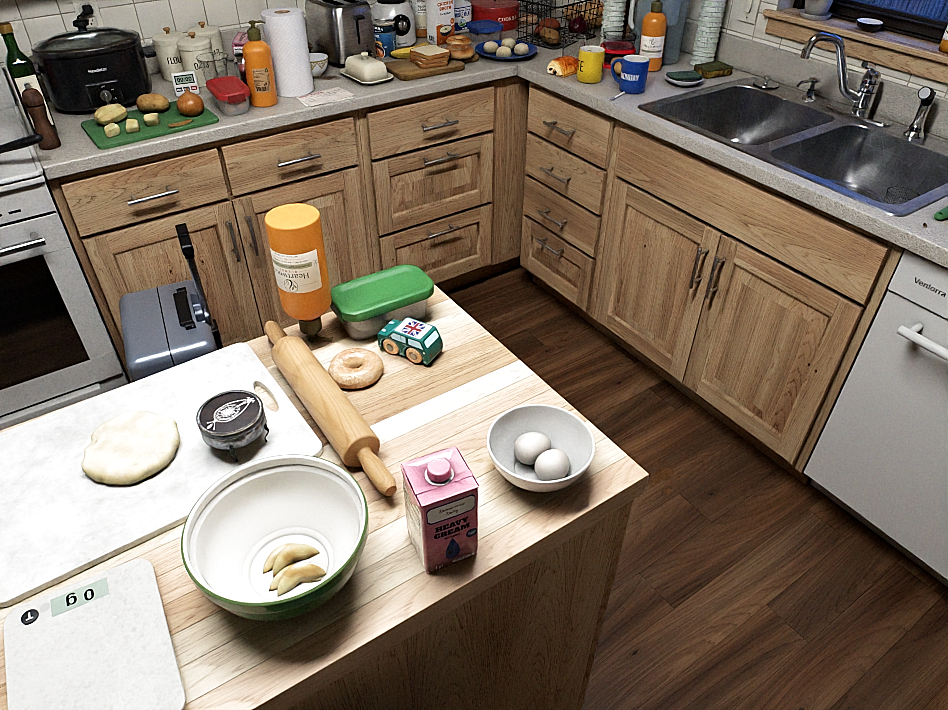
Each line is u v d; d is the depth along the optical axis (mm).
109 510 849
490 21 2572
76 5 2046
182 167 1895
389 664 802
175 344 1712
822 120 2008
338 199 2243
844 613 1735
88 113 1975
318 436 966
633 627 1710
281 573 774
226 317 2234
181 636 732
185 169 1903
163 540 828
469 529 774
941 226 1458
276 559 782
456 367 1084
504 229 2769
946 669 1616
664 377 2444
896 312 1548
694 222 1948
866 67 1801
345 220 2304
